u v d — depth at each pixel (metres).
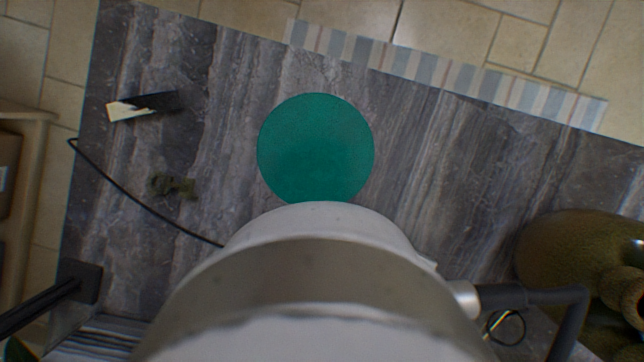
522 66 1.072
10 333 0.344
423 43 1.071
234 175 0.421
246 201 0.426
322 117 0.251
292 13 1.072
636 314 0.241
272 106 0.406
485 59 1.074
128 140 0.419
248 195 0.425
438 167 0.410
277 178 0.261
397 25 1.066
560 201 0.412
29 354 0.730
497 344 0.445
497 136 0.402
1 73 1.136
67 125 1.156
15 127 1.081
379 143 0.408
